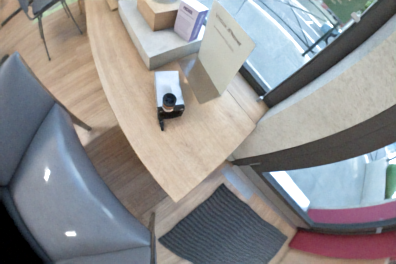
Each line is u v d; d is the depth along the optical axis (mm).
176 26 511
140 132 388
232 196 810
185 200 695
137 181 632
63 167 204
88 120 633
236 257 557
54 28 639
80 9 817
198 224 634
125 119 382
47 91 233
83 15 880
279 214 854
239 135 534
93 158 556
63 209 122
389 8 157
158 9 433
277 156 580
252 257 581
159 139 406
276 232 751
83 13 887
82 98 660
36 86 166
